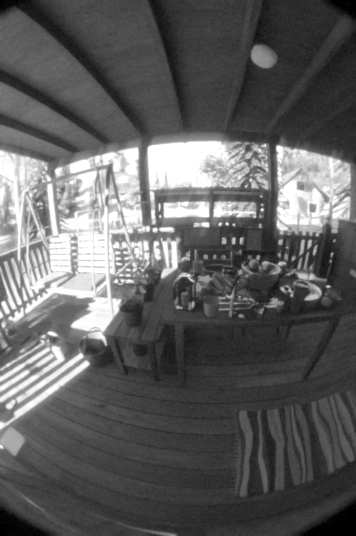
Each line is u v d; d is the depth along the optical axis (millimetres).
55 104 1032
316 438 462
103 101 1247
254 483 335
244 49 528
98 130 1843
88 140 2069
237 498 266
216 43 567
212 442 668
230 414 847
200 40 554
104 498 262
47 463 367
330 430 460
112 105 1237
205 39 539
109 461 521
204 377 1187
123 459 551
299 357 1186
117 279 2801
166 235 2431
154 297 1467
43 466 332
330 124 1180
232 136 1841
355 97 507
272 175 1918
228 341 1554
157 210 2466
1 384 806
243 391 1010
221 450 605
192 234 2366
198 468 505
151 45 605
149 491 357
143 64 811
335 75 445
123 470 477
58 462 408
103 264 2107
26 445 420
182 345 949
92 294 1687
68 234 2660
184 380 1075
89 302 2332
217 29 426
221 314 848
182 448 646
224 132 1838
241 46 537
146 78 998
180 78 1020
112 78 928
